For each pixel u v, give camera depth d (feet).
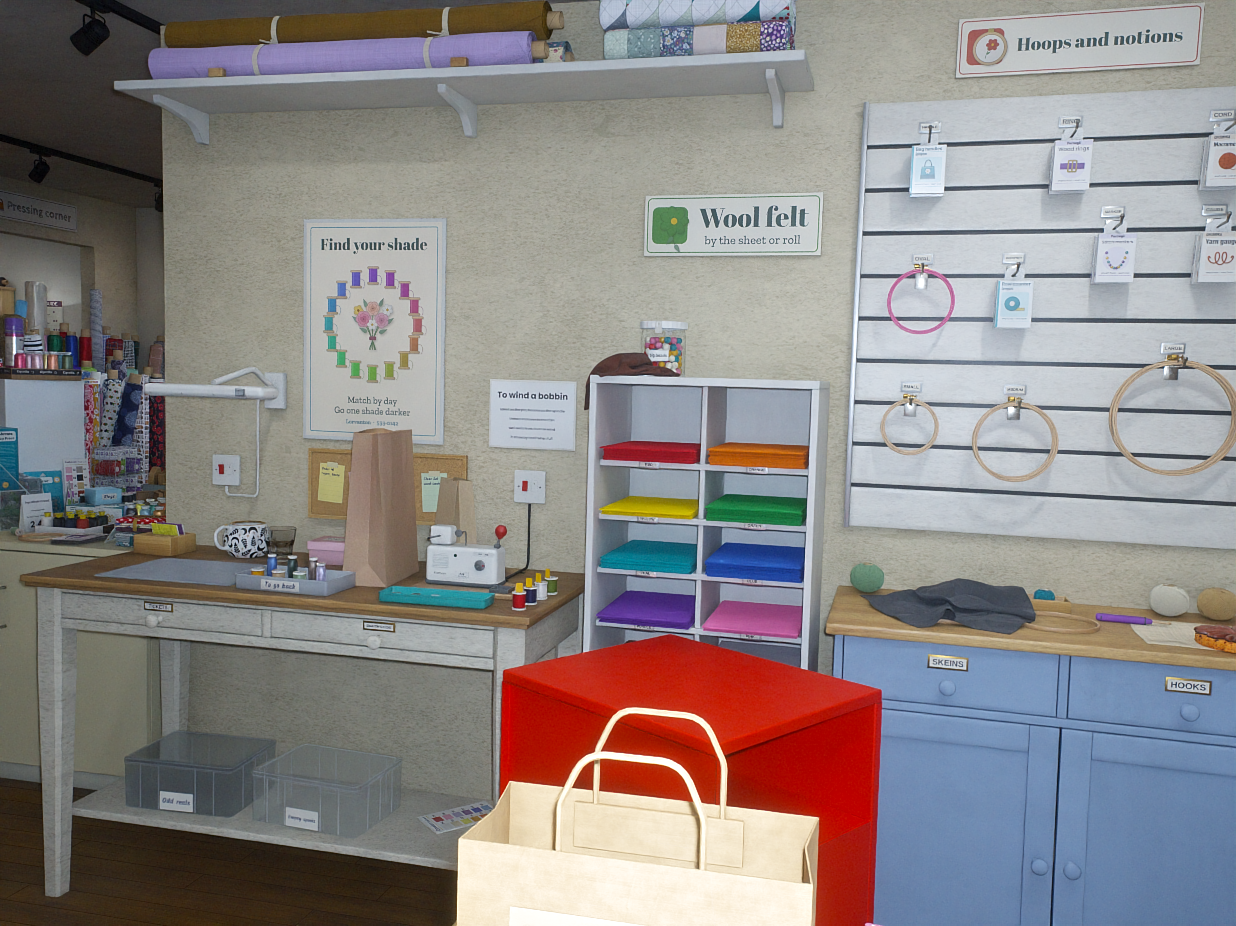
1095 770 6.968
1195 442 7.880
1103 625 7.457
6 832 9.948
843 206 8.455
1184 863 6.873
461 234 9.292
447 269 9.348
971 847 7.200
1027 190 8.052
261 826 8.608
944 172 7.951
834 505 8.631
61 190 24.808
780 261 8.609
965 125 8.132
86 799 9.080
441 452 9.481
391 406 9.544
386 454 8.385
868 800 6.563
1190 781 6.830
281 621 8.047
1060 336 8.061
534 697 6.598
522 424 9.246
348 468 9.686
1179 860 6.879
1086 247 7.976
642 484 8.985
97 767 10.730
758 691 6.406
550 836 2.529
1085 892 7.036
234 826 8.600
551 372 9.168
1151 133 7.818
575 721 6.330
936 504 8.372
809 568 7.589
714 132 8.674
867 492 8.500
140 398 15.289
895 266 8.329
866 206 8.354
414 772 9.764
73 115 17.256
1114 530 8.059
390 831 8.564
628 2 7.961
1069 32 7.927
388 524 8.408
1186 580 8.013
